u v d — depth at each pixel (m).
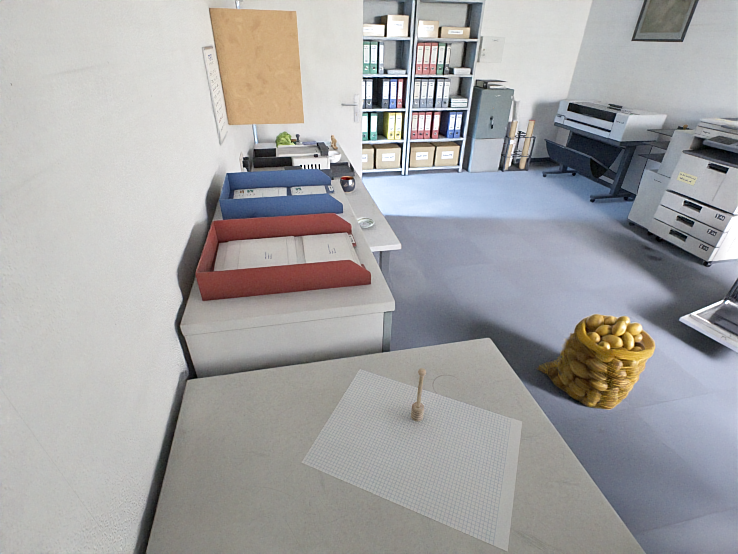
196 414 0.641
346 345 0.825
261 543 0.481
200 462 0.570
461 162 5.216
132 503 0.485
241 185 1.304
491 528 0.501
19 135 0.346
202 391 0.682
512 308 2.649
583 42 5.039
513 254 3.314
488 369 0.742
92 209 0.461
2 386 0.297
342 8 3.013
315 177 1.348
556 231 3.732
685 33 3.780
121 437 0.474
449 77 4.923
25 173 0.348
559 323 2.519
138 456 0.515
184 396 0.672
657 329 2.487
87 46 0.491
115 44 0.580
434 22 4.299
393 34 4.273
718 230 2.994
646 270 3.129
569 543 0.488
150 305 0.611
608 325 1.817
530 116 5.457
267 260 0.890
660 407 1.956
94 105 0.493
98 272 0.460
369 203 2.121
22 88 0.356
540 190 4.739
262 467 0.565
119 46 0.594
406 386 0.701
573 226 3.840
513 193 4.627
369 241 1.729
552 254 3.329
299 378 0.712
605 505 0.529
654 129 3.678
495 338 2.380
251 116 1.763
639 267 3.168
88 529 0.388
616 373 1.765
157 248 0.670
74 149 0.435
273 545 0.479
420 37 4.350
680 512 1.520
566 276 3.023
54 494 0.343
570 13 4.859
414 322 2.497
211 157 1.265
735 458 1.723
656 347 2.340
